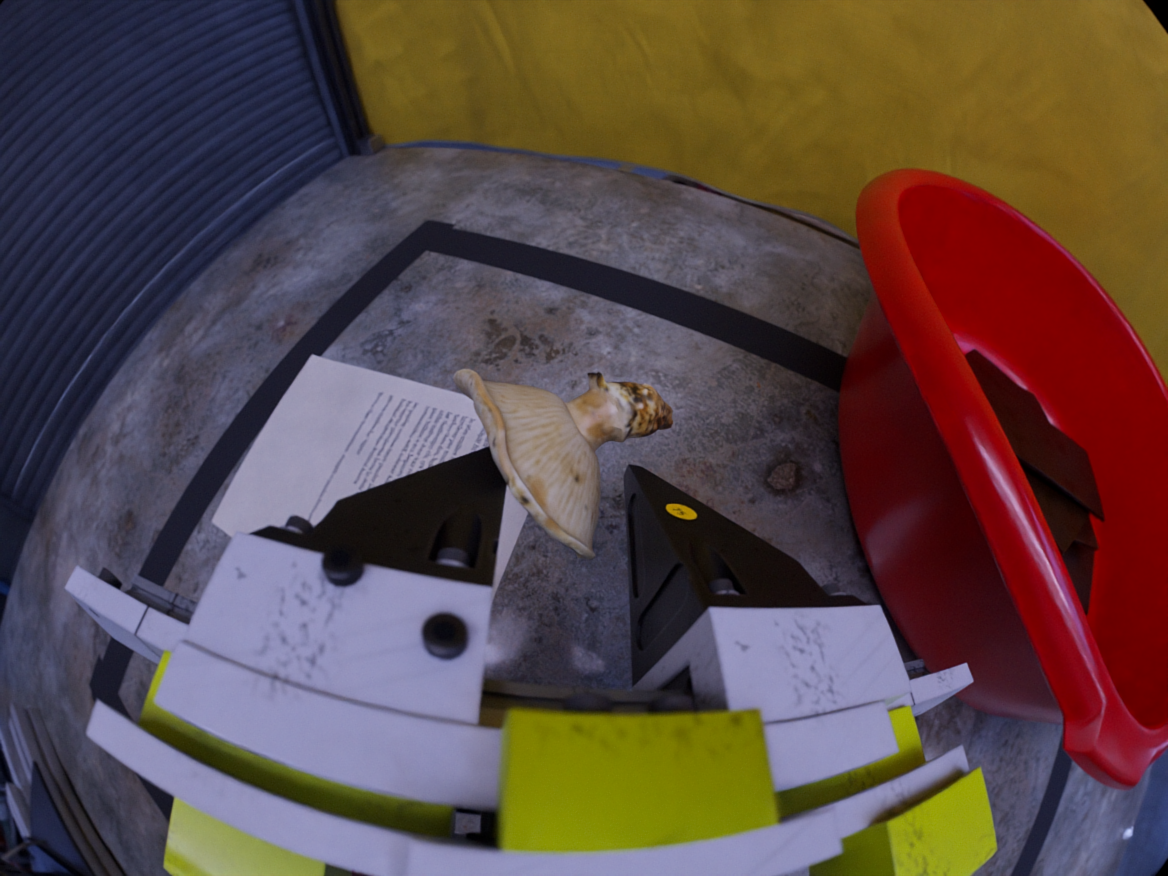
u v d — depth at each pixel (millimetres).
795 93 261
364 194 427
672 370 269
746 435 244
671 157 391
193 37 662
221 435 261
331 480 239
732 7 218
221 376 292
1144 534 107
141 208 949
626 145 400
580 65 327
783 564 83
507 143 449
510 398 108
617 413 118
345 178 465
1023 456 168
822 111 267
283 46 1066
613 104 360
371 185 439
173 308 363
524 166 427
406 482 86
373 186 437
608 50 305
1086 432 189
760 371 268
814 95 256
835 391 258
